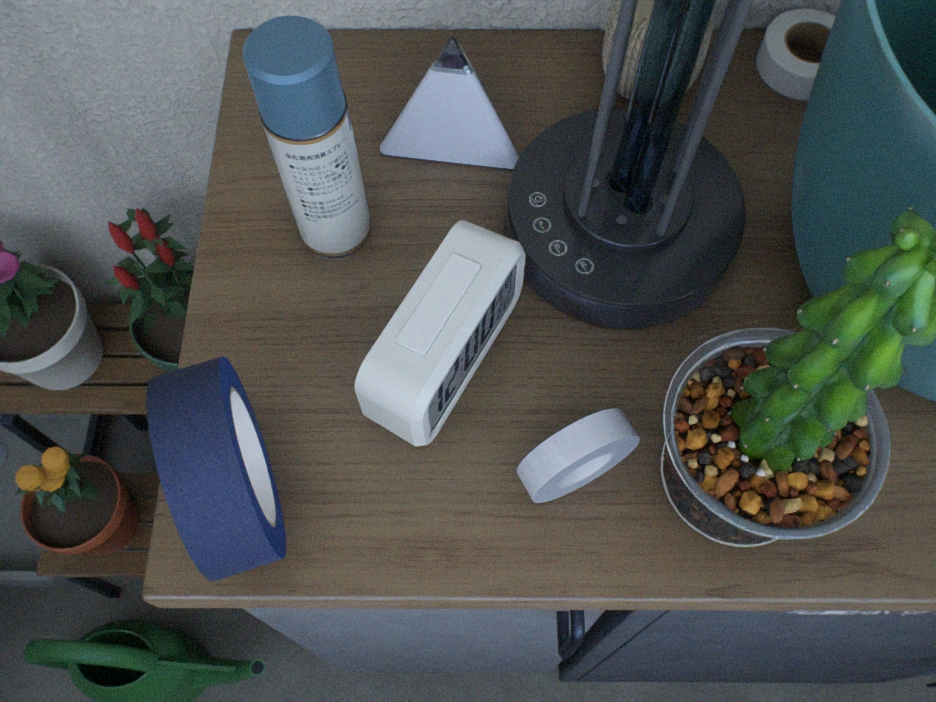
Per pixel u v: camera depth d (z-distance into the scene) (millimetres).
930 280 300
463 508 538
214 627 1329
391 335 506
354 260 612
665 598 515
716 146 651
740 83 676
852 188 433
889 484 543
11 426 1043
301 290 602
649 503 538
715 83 439
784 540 528
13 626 1331
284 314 594
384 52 691
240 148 652
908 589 516
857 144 417
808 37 680
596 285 561
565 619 710
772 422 426
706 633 761
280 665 1305
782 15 671
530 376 574
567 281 562
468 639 891
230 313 595
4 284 885
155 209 940
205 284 604
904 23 551
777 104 667
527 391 570
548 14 690
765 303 596
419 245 616
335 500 540
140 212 818
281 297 600
